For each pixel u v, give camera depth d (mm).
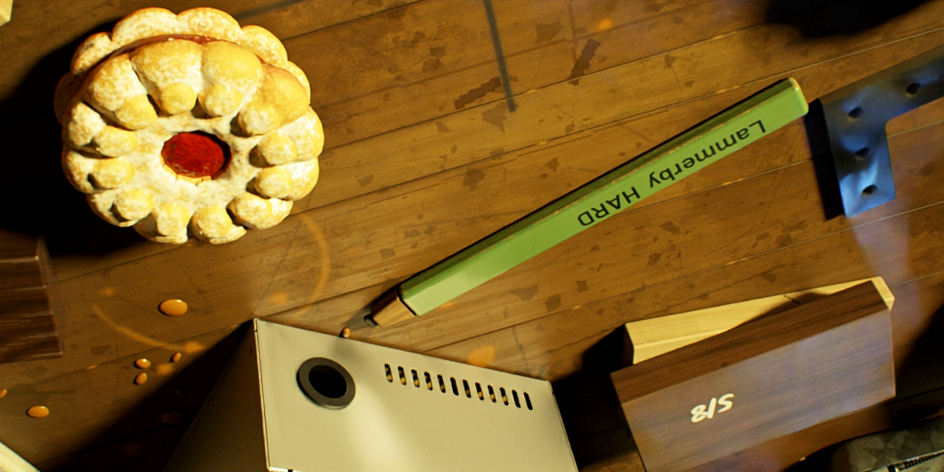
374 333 419
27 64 314
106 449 434
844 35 366
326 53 331
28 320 354
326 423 382
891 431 533
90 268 370
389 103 348
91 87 292
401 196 375
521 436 427
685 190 400
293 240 379
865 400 464
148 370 409
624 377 439
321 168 360
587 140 375
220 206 325
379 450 385
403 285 401
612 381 439
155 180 314
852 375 449
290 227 375
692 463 470
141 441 435
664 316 445
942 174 421
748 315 444
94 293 378
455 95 351
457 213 386
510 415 432
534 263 411
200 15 303
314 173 325
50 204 349
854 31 365
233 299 393
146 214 319
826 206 421
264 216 327
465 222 389
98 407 417
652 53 355
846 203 415
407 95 347
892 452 522
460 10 330
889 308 451
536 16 337
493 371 446
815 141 396
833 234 433
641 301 437
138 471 448
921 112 397
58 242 360
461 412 420
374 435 389
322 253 386
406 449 392
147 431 433
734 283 441
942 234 446
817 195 416
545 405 447
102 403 416
